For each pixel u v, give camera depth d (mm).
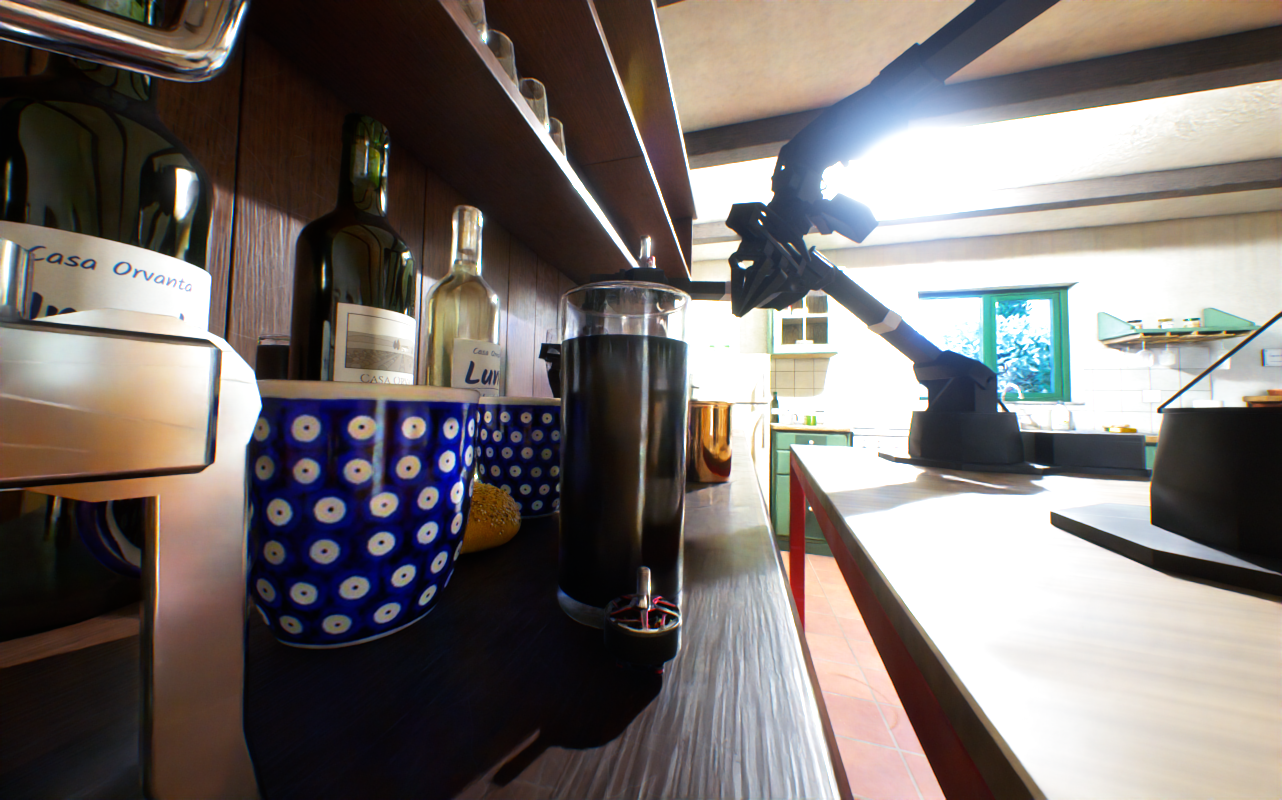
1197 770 84
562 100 880
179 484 68
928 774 1088
